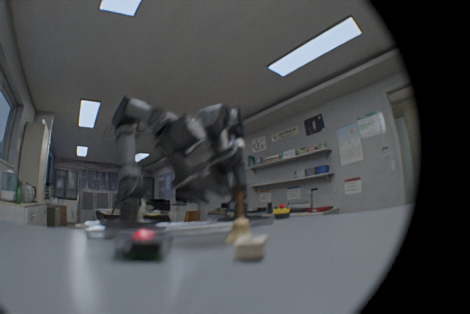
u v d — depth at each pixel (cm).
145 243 36.0
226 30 170.8
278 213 103.9
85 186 751.1
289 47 182.0
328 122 254.9
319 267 22.9
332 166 243.9
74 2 127.3
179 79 257.4
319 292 15.5
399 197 141.8
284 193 317.8
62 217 593.1
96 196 524.4
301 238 45.9
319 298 14.2
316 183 265.4
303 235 49.3
